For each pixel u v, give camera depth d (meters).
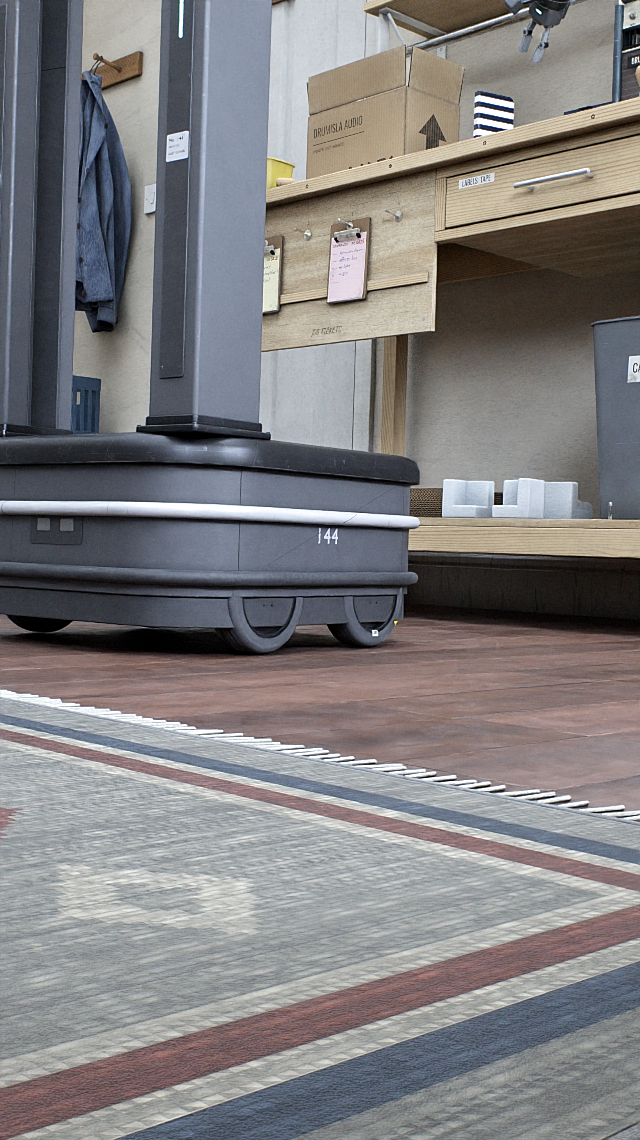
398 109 2.966
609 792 0.811
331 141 3.121
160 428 1.630
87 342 4.492
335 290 2.804
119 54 4.383
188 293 1.618
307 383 3.733
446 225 2.598
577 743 1.015
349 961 0.450
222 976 0.430
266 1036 0.379
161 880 0.549
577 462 3.080
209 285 1.622
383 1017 0.397
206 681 1.377
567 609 3.077
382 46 3.266
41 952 0.449
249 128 1.669
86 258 4.204
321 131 3.146
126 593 1.650
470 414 3.308
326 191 2.823
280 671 1.509
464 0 3.176
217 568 1.647
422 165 2.602
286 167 3.016
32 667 1.464
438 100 3.019
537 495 2.532
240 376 1.671
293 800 0.728
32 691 1.241
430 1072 0.357
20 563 1.757
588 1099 0.343
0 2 1.842
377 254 2.734
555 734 1.061
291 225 2.919
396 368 3.377
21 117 1.833
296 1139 0.314
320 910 0.511
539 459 3.157
